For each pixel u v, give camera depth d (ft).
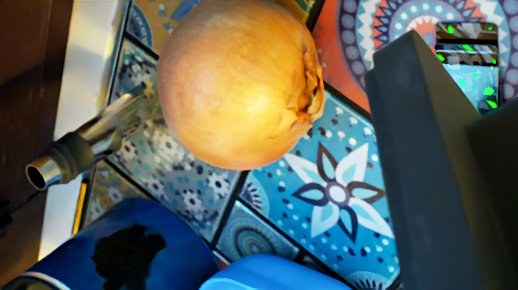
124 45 1.287
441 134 0.199
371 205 1.122
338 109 1.072
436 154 0.195
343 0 0.980
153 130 1.351
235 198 1.310
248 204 1.297
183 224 1.414
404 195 0.193
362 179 1.108
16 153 1.442
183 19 0.939
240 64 0.868
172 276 1.341
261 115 0.886
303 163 1.165
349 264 1.211
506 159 0.212
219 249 1.404
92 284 1.256
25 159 1.487
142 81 1.304
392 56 0.241
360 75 1.021
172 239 1.380
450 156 0.193
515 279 0.183
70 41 1.371
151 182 1.431
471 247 0.166
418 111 0.213
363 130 1.063
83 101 1.437
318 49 1.043
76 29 1.344
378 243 1.150
